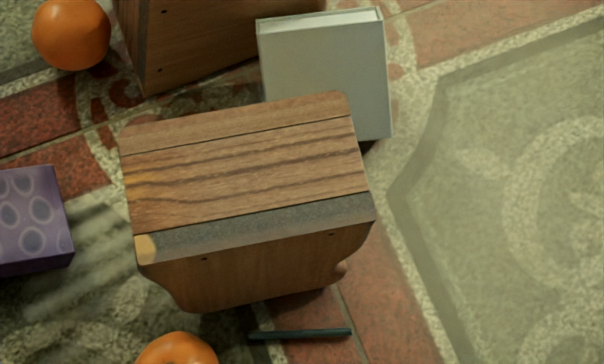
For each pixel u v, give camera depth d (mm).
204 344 820
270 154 761
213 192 749
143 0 835
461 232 890
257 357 856
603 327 858
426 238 889
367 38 866
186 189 749
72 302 876
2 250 845
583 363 848
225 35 896
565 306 865
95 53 919
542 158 912
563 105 929
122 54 957
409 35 957
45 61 957
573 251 881
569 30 955
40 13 916
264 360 855
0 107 941
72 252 863
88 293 879
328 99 779
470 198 900
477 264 879
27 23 971
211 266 759
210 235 737
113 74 950
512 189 902
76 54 910
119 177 915
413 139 921
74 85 947
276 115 773
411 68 945
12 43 964
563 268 876
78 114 937
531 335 857
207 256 739
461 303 868
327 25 863
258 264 777
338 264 833
